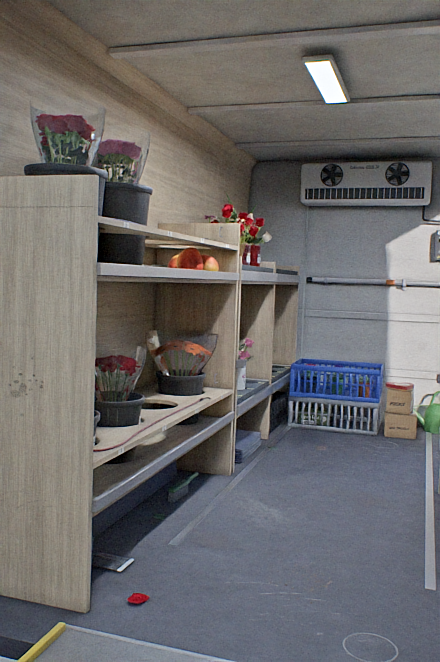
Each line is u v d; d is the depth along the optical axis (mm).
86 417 1877
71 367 1882
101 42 2517
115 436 2233
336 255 4741
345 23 2253
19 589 1987
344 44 2451
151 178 3214
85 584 1913
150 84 2996
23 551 1974
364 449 3946
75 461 1898
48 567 1949
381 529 2661
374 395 4547
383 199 4412
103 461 1969
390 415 4276
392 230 4608
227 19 2254
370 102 3136
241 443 3659
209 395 3087
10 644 1777
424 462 3700
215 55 2619
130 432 2298
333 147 4305
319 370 4388
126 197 2315
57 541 1934
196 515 2747
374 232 4647
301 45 2476
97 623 1867
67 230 1859
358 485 3234
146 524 2628
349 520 2750
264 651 1754
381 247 4639
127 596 2030
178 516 2729
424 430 4493
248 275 3394
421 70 2715
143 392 3107
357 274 4703
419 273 4569
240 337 4124
